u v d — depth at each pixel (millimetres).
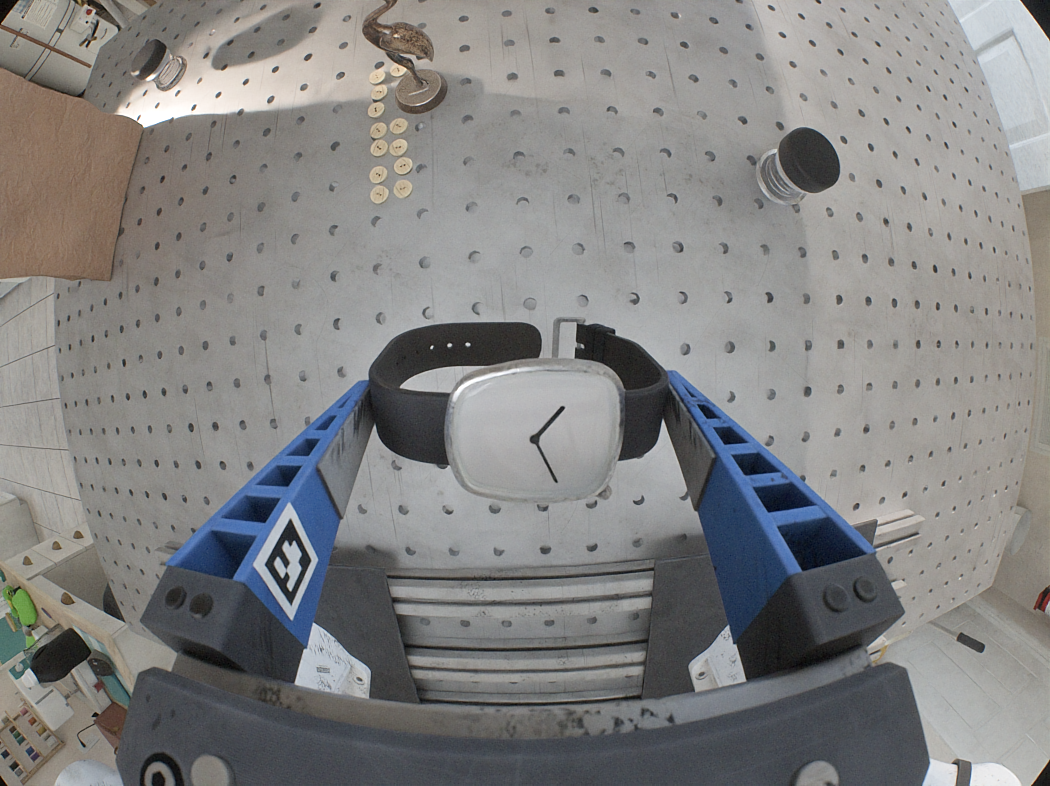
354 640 420
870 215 355
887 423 391
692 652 399
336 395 423
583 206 381
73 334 440
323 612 417
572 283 393
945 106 304
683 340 395
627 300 393
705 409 95
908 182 340
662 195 374
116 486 473
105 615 761
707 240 378
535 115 368
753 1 317
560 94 362
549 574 424
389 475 433
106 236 387
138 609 517
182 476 456
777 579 52
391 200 390
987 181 315
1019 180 380
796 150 281
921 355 375
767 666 50
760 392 398
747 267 379
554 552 436
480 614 409
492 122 372
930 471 395
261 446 439
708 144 361
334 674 386
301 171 388
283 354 420
